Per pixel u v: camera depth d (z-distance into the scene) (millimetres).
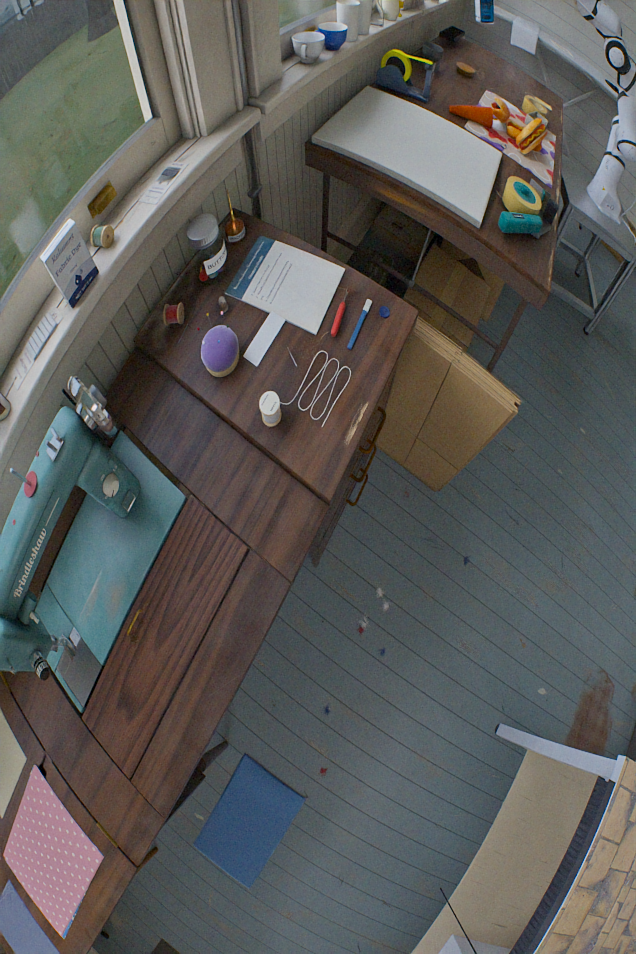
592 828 387
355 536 1312
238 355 635
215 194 757
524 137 848
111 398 652
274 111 749
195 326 667
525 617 1188
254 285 684
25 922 305
